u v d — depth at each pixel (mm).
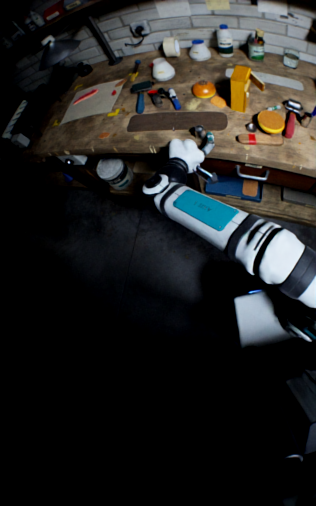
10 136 944
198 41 593
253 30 503
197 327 1293
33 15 372
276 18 381
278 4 298
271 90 551
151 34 661
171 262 1420
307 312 201
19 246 1886
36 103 1002
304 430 182
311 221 1013
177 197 368
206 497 311
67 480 1131
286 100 530
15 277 1835
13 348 1521
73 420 1377
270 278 229
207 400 1160
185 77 658
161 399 1244
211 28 565
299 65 535
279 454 132
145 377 1311
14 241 1928
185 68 671
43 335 1363
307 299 197
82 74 838
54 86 981
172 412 1200
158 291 1408
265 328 583
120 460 1172
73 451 1297
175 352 1296
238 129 559
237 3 378
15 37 476
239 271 1074
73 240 1679
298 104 480
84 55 816
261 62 585
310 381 294
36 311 1678
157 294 1406
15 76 914
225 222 285
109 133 687
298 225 1224
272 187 1101
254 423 826
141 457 1143
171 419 1187
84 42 711
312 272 193
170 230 1463
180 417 1175
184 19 539
